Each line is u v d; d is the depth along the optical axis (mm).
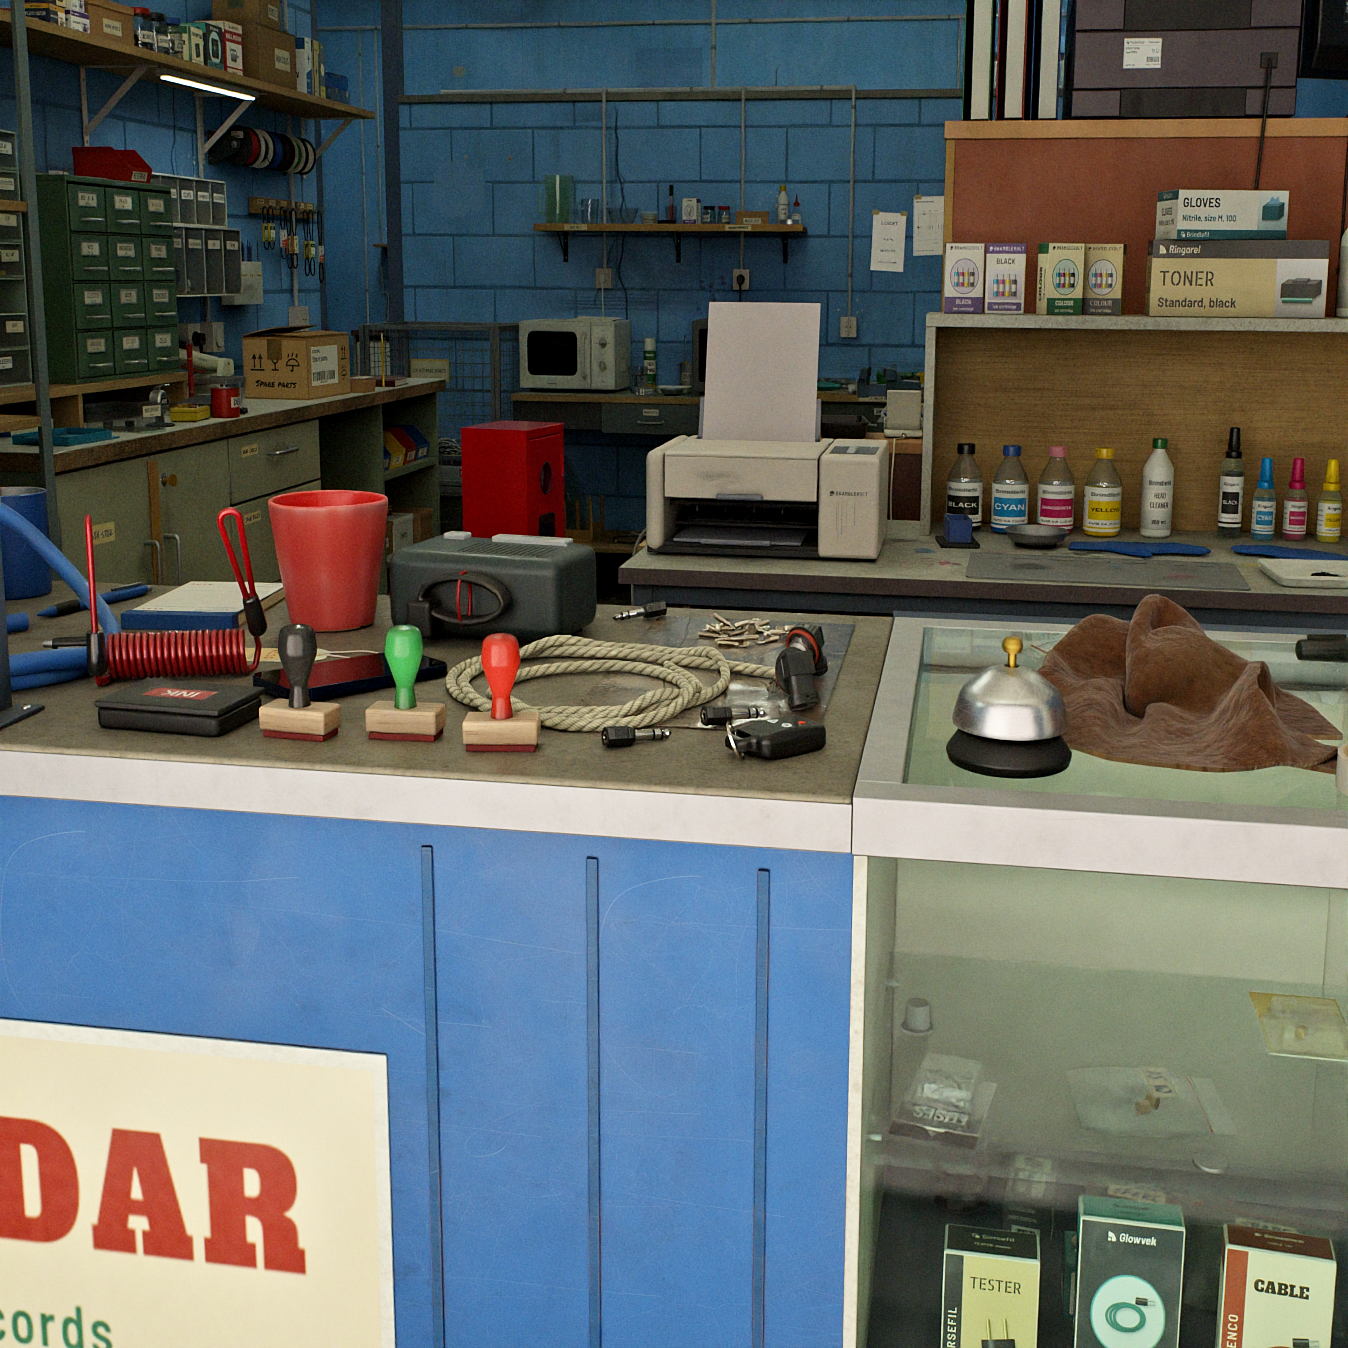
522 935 1084
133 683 1257
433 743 1103
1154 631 1193
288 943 1116
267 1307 1165
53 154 4079
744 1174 1085
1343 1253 1382
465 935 1092
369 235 10167
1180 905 1470
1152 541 2876
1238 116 3012
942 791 1009
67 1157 1173
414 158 7404
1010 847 985
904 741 1117
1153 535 2905
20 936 1153
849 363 7217
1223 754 1066
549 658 1350
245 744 1097
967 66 3277
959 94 6929
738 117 7119
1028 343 2997
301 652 1098
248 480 4166
